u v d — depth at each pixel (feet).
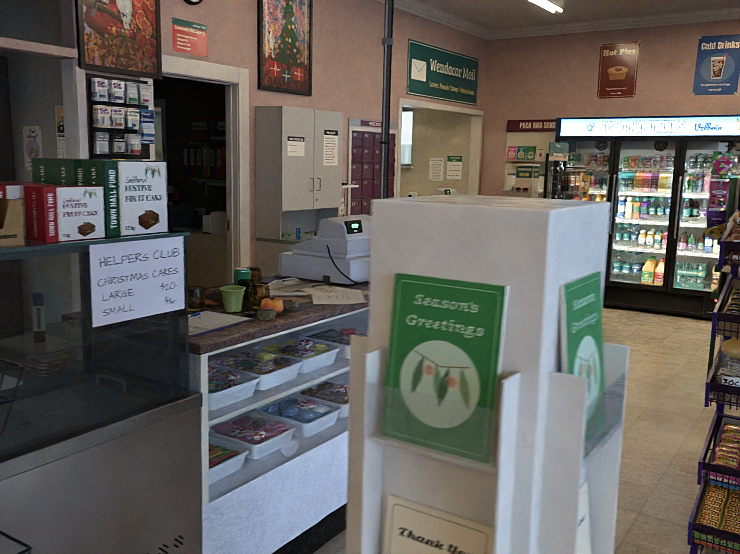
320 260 11.023
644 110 26.386
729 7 24.272
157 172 6.669
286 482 8.827
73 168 6.386
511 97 29.039
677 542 9.967
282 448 9.208
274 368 9.045
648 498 11.233
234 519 8.101
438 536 2.544
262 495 8.467
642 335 21.847
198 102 24.523
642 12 25.191
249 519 8.318
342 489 9.903
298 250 11.408
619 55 26.624
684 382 17.245
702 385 17.051
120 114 14.877
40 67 15.936
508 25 27.932
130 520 6.707
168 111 25.359
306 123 18.897
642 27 26.099
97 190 6.153
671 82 25.794
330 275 10.954
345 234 10.846
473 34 28.199
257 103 18.563
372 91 22.876
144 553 6.889
